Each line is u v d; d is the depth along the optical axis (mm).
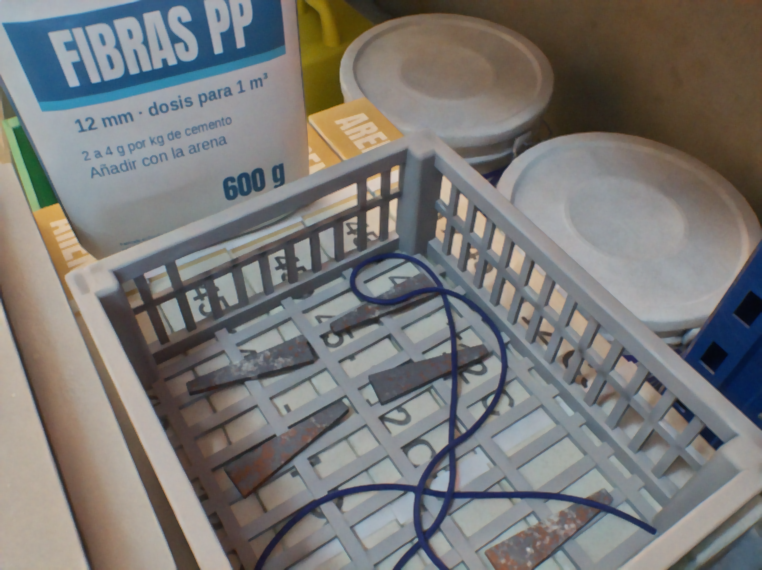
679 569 364
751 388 408
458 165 417
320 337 452
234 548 360
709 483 317
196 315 464
